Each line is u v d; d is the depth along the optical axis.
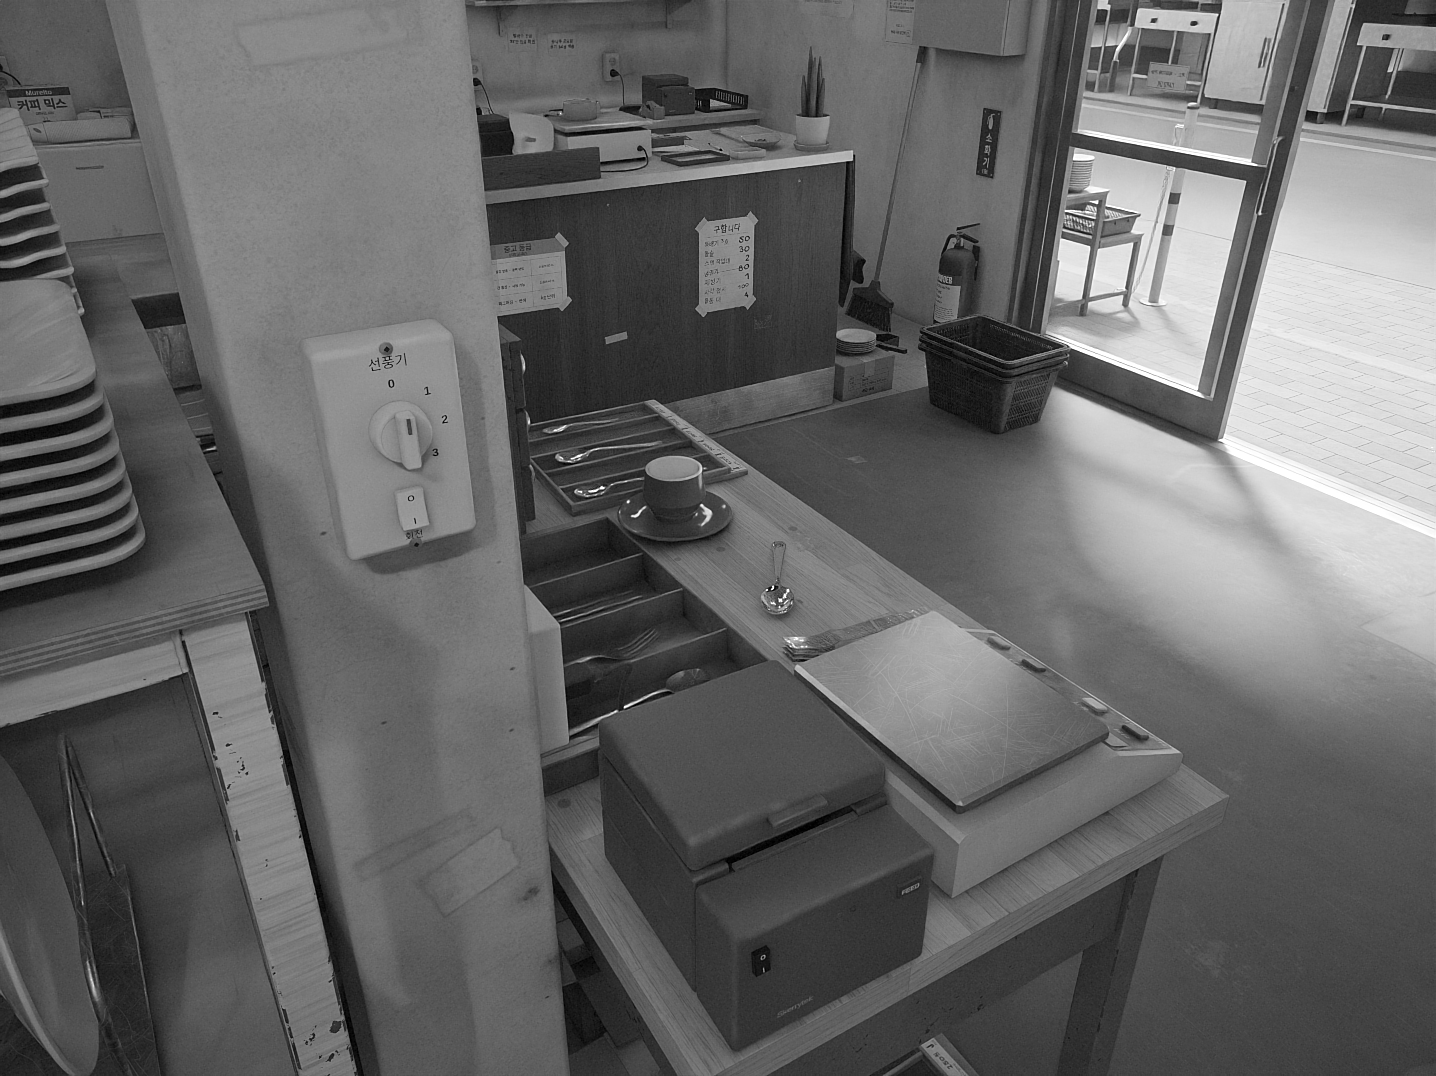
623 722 0.913
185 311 0.712
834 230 3.809
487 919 0.886
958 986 1.031
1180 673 2.676
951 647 1.099
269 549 0.665
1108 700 2.582
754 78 5.623
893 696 1.030
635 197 3.372
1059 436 3.904
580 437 1.786
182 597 0.484
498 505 0.731
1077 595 2.983
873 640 1.110
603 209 3.335
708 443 1.768
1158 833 1.027
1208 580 3.053
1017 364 3.731
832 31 5.014
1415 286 5.474
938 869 0.947
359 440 0.627
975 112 4.389
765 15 5.415
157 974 0.770
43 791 0.931
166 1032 0.731
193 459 0.608
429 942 0.864
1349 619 2.885
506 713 0.808
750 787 0.845
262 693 0.526
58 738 0.745
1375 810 2.270
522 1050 0.975
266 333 0.610
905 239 4.931
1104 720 1.084
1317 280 5.575
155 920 0.811
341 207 0.602
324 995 0.624
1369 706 2.568
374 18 0.573
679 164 3.441
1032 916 0.967
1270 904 2.053
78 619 0.469
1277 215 3.481
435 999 0.893
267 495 0.648
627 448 1.749
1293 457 3.751
